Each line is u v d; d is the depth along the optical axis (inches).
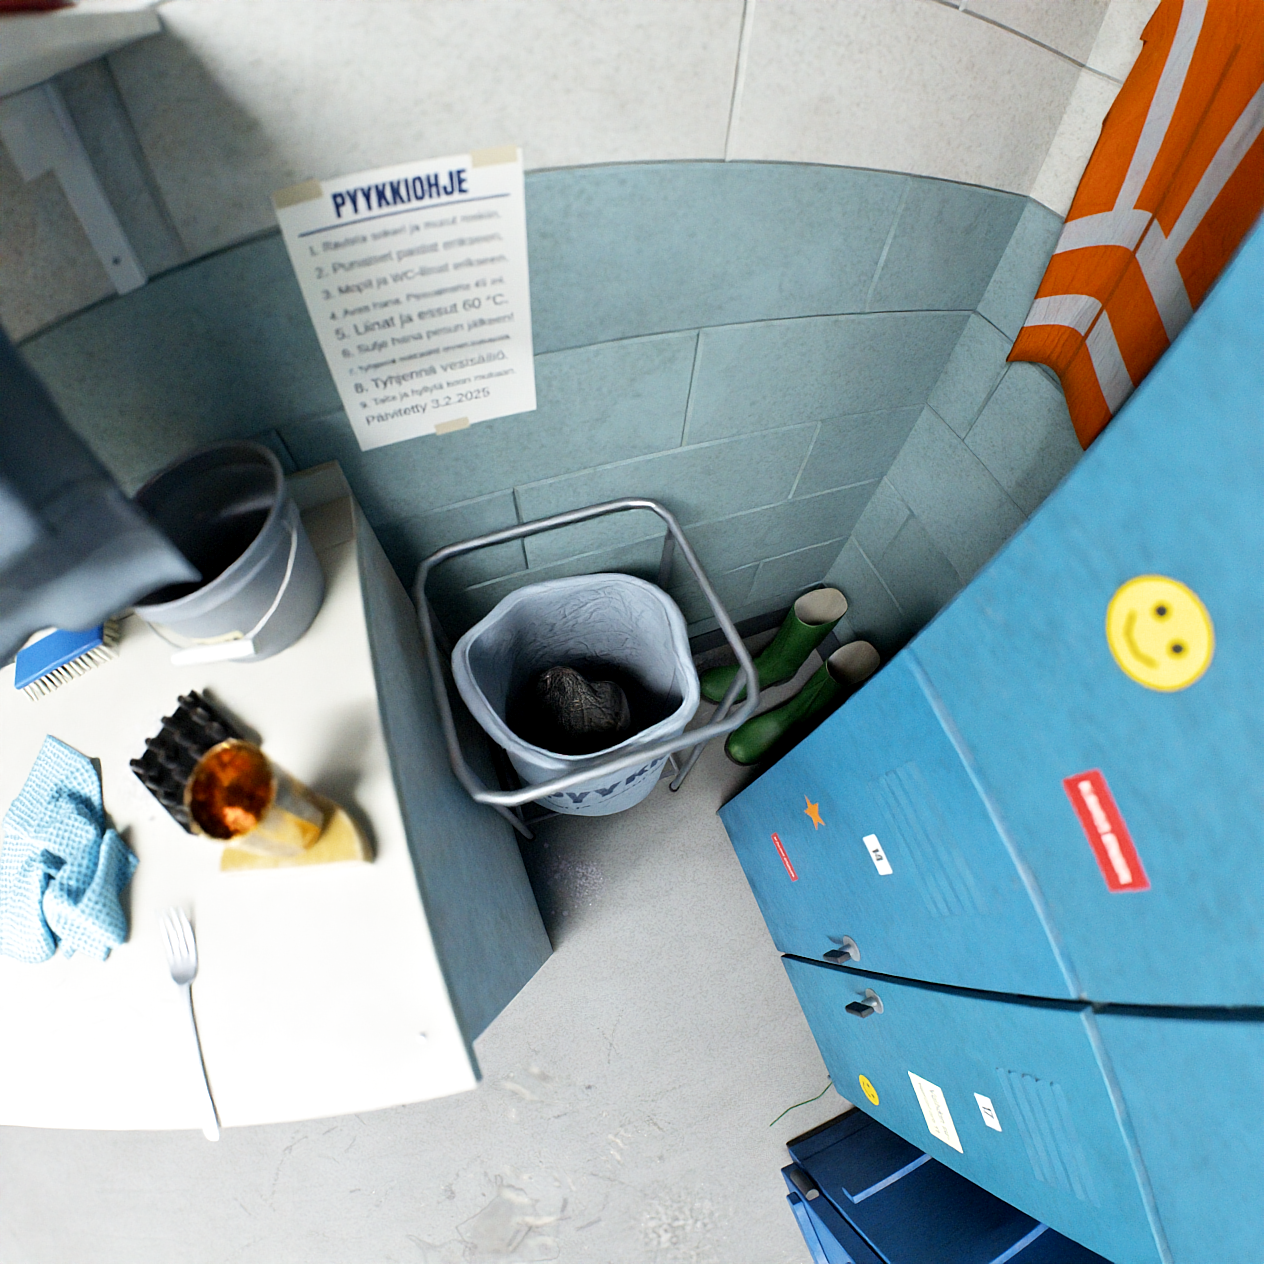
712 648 58.92
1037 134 16.86
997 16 11.73
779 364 26.95
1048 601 11.42
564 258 18.49
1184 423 6.92
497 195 15.50
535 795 22.75
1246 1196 4.55
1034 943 13.45
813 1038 39.61
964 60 13.59
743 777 52.19
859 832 23.67
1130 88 10.89
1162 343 15.90
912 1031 21.76
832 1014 31.88
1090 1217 9.42
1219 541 6.84
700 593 47.02
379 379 20.06
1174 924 8.47
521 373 22.45
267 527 15.57
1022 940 14.00
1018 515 29.53
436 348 19.90
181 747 16.94
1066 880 12.05
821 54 13.28
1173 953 8.41
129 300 12.96
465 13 10.10
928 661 16.56
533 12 10.59
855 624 51.10
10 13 2.95
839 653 44.90
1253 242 4.36
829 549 48.73
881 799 21.20
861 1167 26.83
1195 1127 6.66
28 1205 21.50
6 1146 24.37
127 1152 28.38
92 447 16.34
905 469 38.35
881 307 25.23
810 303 23.86
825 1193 25.60
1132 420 7.98
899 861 20.78
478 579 34.25
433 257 16.66
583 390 24.51
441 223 15.69
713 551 41.64
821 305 24.14
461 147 13.71
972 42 12.85
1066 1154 11.17
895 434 36.12
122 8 6.09
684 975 42.83
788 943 37.45
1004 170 18.66
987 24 12.14
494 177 14.92
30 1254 18.34
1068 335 20.89
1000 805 14.46
